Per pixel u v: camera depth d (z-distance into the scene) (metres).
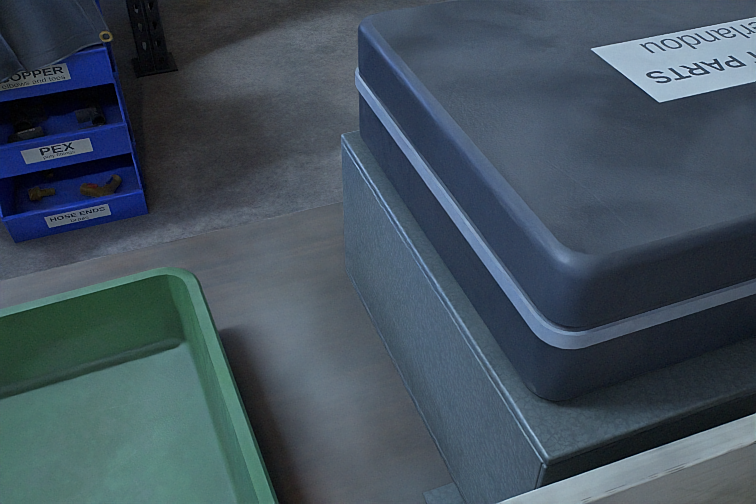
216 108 1.891
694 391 0.338
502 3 0.451
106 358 0.507
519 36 0.418
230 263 0.586
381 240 0.465
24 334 0.474
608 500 0.292
